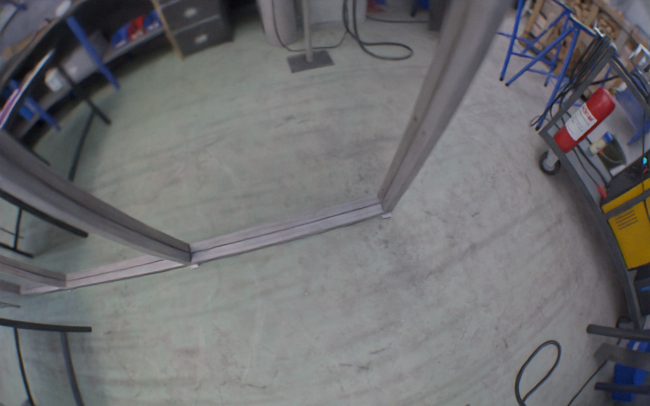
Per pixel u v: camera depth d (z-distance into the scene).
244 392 0.681
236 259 0.893
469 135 1.119
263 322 0.798
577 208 0.931
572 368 0.567
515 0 2.195
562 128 0.791
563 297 0.745
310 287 0.850
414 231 0.925
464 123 1.152
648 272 0.395
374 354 0.743
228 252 0.850
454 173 1.027
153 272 0.829
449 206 0.963
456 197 0.979
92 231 0.389
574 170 0.783
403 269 0.867
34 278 0.525
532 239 0.882
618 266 0.583
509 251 0.868
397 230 0.928
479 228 0.918
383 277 0.858
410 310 0.803
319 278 0.863
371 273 0.865
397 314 0.800
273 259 0.893
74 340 0.671
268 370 0.723
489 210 0.950
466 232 0.914
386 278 0.856
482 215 0.941
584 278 0.762
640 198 0.406
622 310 0.604
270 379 0.708
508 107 1.226
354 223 0.944
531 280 0.805
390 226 0.936
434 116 0.421
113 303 0.791
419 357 0.727
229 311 0.812
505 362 0.671
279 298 0.834
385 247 0.903
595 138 1.178
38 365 0.504
